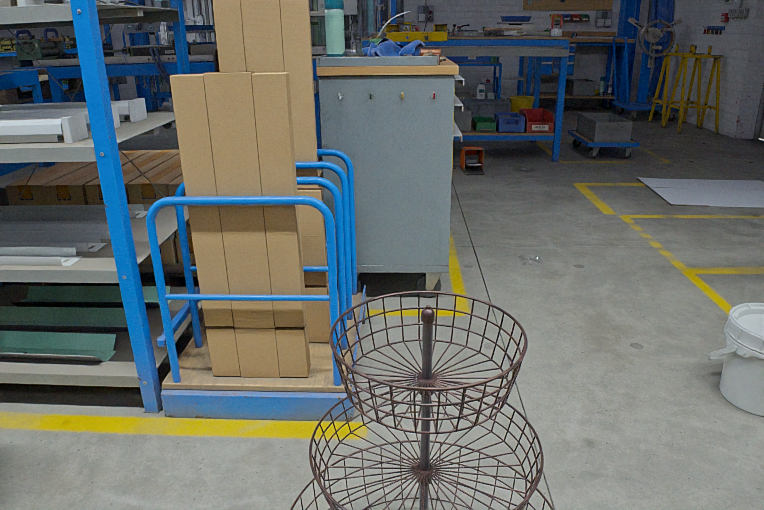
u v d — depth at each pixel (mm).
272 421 1579
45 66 4462
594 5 7300
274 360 1579
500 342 1964
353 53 2440
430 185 2066
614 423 1548
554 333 2016
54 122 1379
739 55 5428
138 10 1494
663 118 6142
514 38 4247
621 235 2952
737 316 1619
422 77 1932
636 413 1586
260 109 1317
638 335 1991
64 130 1385
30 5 1303
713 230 3012
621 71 7002
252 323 1536
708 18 5994
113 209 1396
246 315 1527
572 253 2725
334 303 1473
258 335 1550
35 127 1380
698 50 6223
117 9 1493
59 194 2176
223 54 1635
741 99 5432
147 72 4424
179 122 1334
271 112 1319
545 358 1864
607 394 1673
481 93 6925
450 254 2731
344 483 1358
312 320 1742
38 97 2491
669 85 6957
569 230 3033
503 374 760
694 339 1957
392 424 1563
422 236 2137
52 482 1353
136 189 2168
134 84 7871
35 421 1572
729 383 1611
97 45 1273
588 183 3940
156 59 4421
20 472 1382
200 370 1639
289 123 1331
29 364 1629
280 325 1535
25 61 4585
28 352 1690
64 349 1707
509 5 7358
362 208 2106
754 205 3413
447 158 2029
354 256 2042
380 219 2119
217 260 1468
